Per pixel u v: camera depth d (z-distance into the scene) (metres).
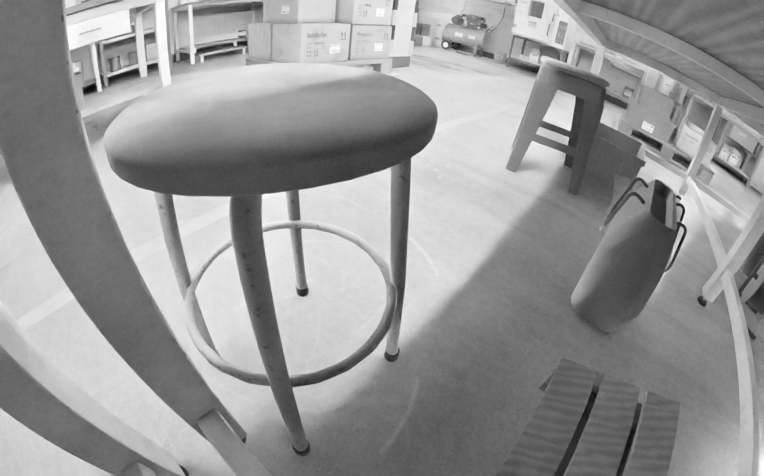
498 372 0.565
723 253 0.708
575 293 0.694
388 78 0.314
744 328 0.447
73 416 0.156
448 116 1.753
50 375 0.149
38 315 0.475
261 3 3.596
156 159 0.147
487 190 1.107
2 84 0.061
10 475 0.193
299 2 1.761
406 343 0.603
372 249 0.488
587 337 0.639
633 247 0.522
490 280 0.759
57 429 0.142
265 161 0.153
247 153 0.153
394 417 0.486
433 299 0.696
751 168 2.757
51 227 0.114
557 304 0.714
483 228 0.923
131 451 0.222
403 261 0.407
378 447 0.443
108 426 0.206
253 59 2.207
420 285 0.725
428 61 3.627
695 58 0.501
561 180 1.282
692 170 1.317
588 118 1.016
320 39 1.935
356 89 0.268
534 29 4.053
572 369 0.488
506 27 4.976
